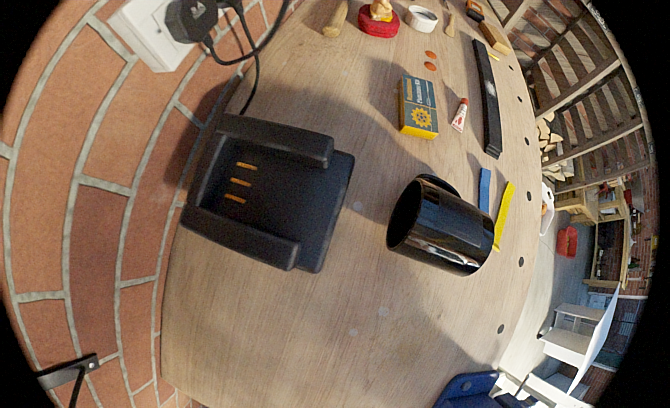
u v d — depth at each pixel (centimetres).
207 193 18.1
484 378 18.8
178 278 23.2
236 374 21.2
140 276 18.1
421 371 21.0
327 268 23.4
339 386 21.0
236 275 23.3
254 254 16.3
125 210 14.7
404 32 29.0
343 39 28.4
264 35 26.8
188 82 17.7
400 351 21.7
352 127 25.8
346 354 21.8
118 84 9.2
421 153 25.3
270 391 20.8
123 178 13.6
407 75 24.7
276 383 21.1
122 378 11.2
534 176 24.9
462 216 16.0
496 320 21.7
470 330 21.7
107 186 11.8
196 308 22.6
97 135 9.1
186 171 23.6
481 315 22.0
